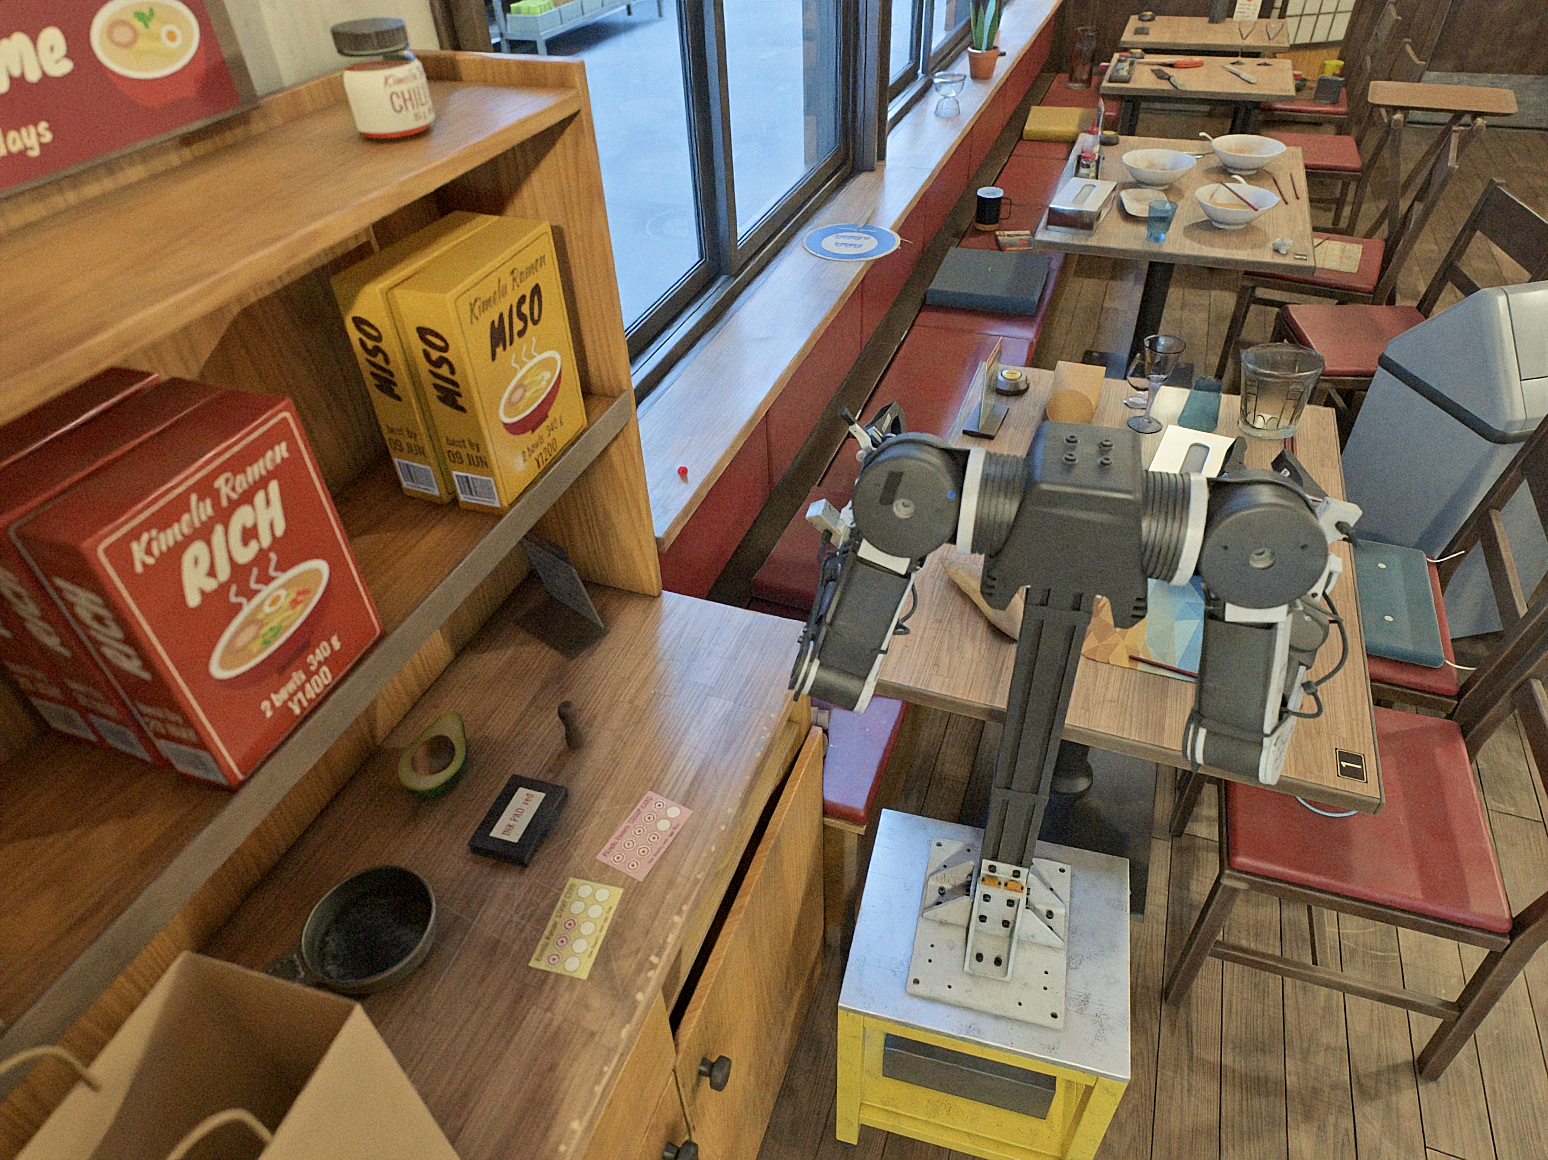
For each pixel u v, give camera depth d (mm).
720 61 1636
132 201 651
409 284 767
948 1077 1434
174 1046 593
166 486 558
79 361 488
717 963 1049
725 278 1865
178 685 590
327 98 827
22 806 652
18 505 546
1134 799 2035
